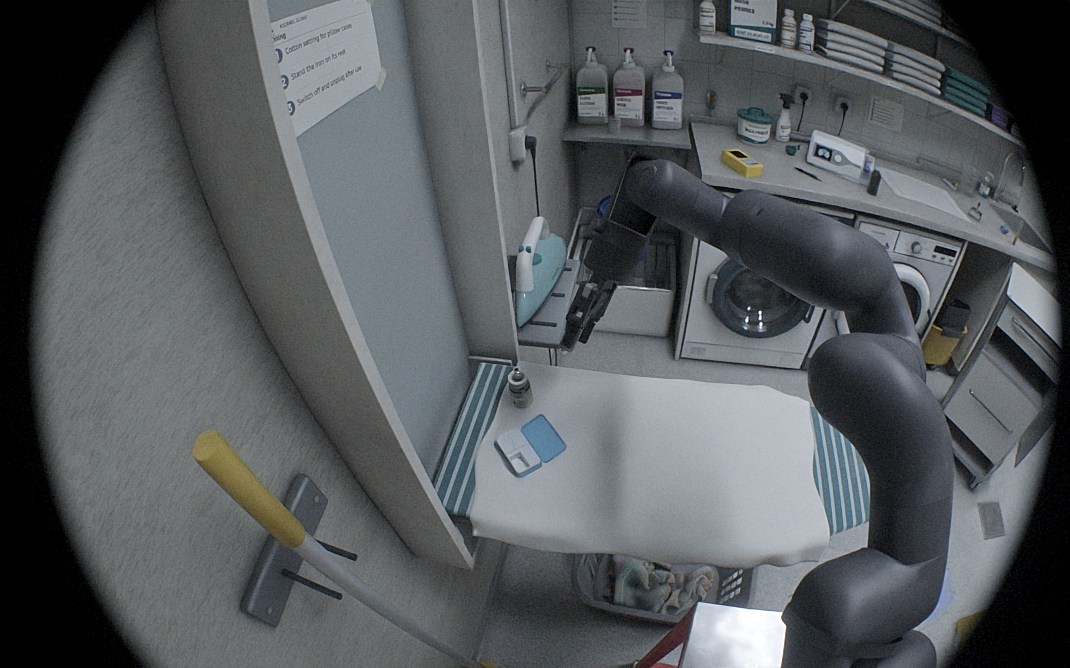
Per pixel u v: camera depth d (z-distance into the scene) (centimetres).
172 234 27.4
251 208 30.2
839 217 144.1
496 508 72.0
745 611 55.7
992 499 128.2
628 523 68.5
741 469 73.4
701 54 167.9
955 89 116.3
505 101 106.0
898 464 26.3
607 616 132.8
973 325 161.3
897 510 26.1
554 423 83.6
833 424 32.2
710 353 204.6
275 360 42.8
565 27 165.2
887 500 27.2
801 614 27.0
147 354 26.1
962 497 135.0
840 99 158.1
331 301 35.4
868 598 23.3
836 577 26.0
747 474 72.5
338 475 55.4
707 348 202.9
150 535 24.8
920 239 136.9
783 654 28.8
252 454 39.4
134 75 18.8
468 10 52.0
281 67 34.2
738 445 76.9
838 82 155.6
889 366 27.3
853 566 26.1
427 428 81.3
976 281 158.4
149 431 26.2
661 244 229.8
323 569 37.3
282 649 40.1
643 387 88.1
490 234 78.1
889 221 138.2
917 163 164.3
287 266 33.7
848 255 33.8
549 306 106.7
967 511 129.3
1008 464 137.2
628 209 63.3
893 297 37.1
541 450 79.0
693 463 75.4
